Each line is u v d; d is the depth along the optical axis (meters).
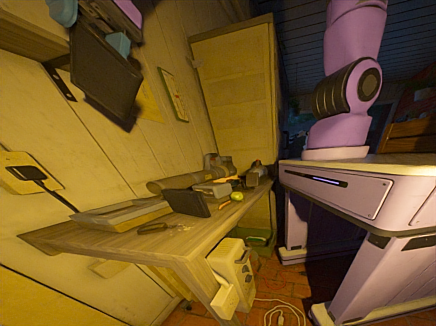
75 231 0.338
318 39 1.849
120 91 0.268
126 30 0.238
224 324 0.481
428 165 0.177
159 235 0.297
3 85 0.309
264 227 1.475
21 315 0.339
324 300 0.806
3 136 0.314
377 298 0.427
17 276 0.330
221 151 1.069
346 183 0.277
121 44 0.238
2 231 0.322
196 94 0.843
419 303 0.605
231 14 1.079
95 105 0.446
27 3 0.328
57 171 0.387
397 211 0.209
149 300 0.668
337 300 0.487
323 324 0.552
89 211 0.351
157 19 0.600
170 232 0.307
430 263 0.390
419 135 0.528
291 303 0.800
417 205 0.197
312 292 0.856
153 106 0.611
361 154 0.400
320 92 0.366
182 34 0.720
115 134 0.499
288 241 0.919
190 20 0.759
